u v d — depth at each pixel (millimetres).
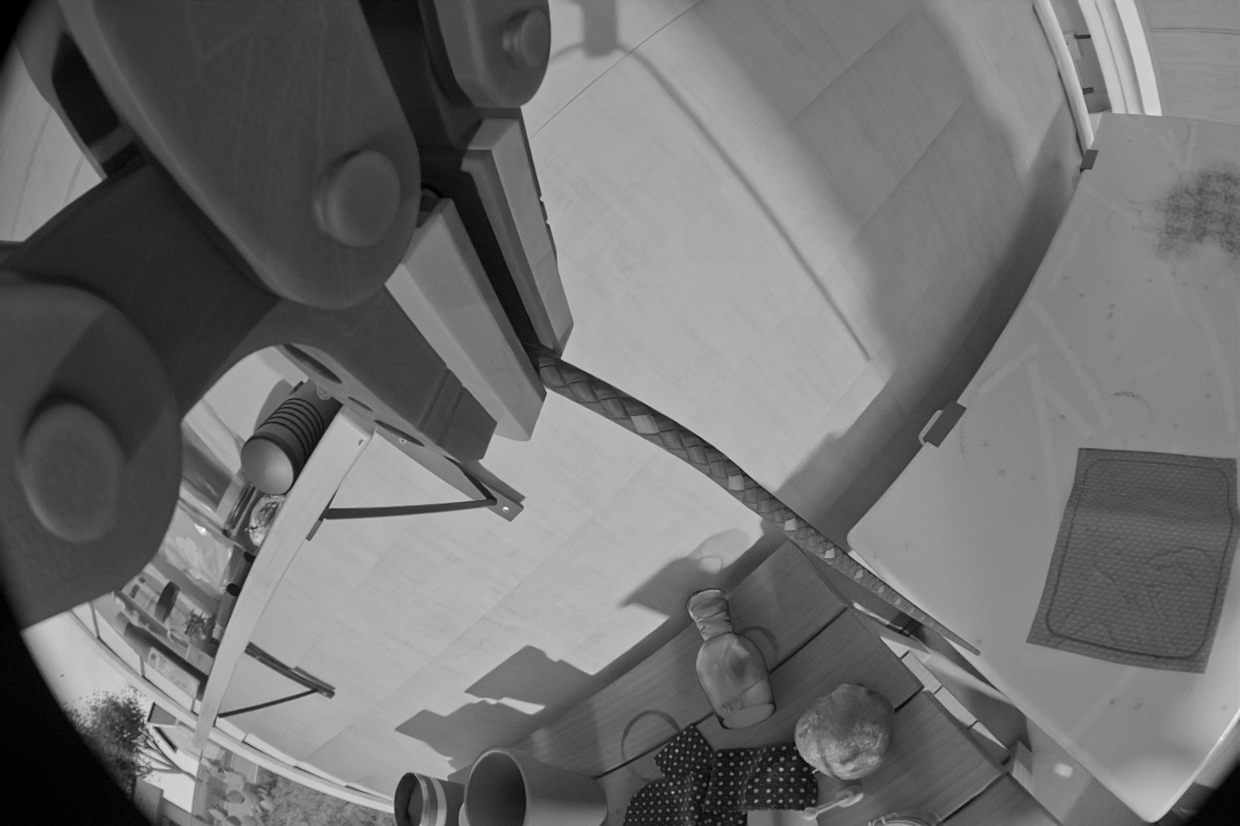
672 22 347
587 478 436
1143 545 186
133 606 162
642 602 524
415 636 419
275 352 297
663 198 385
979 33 464
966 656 257
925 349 567
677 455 60
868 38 405
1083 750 110
